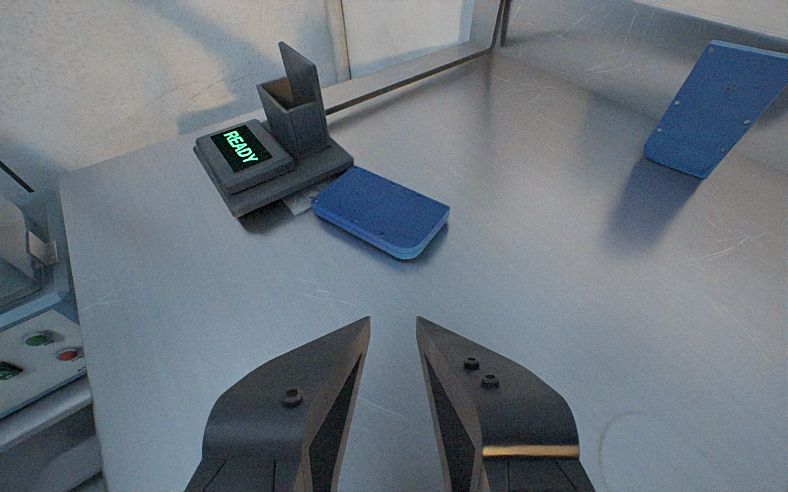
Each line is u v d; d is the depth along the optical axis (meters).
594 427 0.190
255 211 0.304
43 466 0.829
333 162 0.324
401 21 0.723
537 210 0.300
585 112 0.405
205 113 0.865
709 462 0.179
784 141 0.319
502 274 0.257
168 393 0.204
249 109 0.925
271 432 0.064
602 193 0.314
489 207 0.304
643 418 0.193
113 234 0.288
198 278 0.258
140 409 0.199
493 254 0.269
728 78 0.274
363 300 0.244
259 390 0.072
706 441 0.185
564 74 0.455
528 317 0.234
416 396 0.202
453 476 0.091
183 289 0.252
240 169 0.293
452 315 0.235
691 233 0.281
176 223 0.295
